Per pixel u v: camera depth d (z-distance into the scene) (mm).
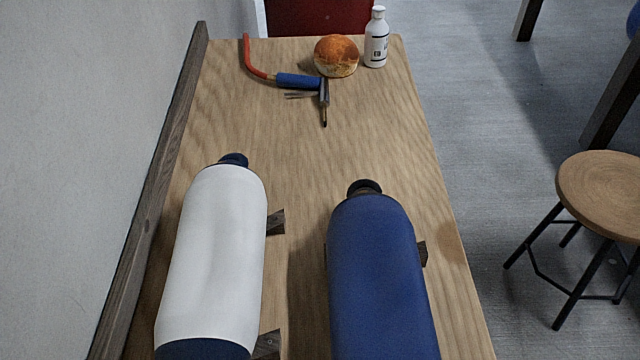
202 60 1062
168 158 795
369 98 961
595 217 1134
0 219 409
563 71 2402
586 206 1159
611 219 1129
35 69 467
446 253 691
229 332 505
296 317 624
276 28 1633
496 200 1805
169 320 517
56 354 488
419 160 830
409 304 527
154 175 747
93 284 569
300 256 692
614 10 2835
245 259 576
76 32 550
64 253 508
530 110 2186
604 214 1140
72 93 535
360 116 920
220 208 621
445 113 2185
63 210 508
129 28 707
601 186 1204
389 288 544
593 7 2869
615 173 1235
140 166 731
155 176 746
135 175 710
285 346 597
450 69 2439
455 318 619
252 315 537
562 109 2186
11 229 423
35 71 467
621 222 1122
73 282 524
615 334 1424
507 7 2898
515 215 1751
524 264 1601
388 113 925
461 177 1894
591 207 1156
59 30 514
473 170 1920
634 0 2917
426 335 501
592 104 2207
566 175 1234
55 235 492
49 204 483
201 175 664
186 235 610
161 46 852
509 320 1460
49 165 485
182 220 631
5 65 423
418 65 2472
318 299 642
